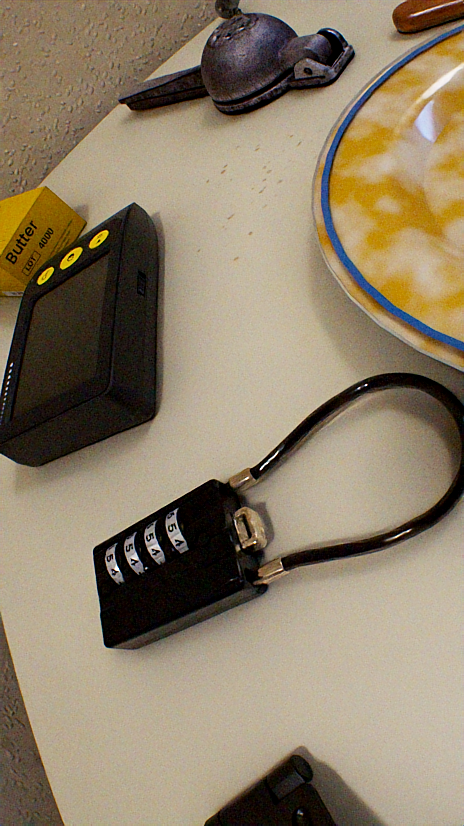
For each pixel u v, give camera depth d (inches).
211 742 4.99
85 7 13.26
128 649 5.82
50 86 14.53
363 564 5.00
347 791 4.09
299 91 9.41
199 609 5.17
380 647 4.56
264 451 6.22
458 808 3.54
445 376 5.35
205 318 7.83
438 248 5.50
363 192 6.27
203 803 4.71
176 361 7.77
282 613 5.23
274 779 4.20
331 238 6.04
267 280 7.45
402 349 5.77
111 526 7.09
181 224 9.39
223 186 9.21
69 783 5.65
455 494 4.44
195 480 6.61
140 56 15.28
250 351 7.03
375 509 5.18
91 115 15.92
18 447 7.75
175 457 6.97
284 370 6.57
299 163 8.29
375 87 6.96
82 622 6.65
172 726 5.30
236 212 8.61
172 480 6.82
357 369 5.99
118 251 8.14
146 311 7.98
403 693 4.26
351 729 4.35
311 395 6.19
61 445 7.75
